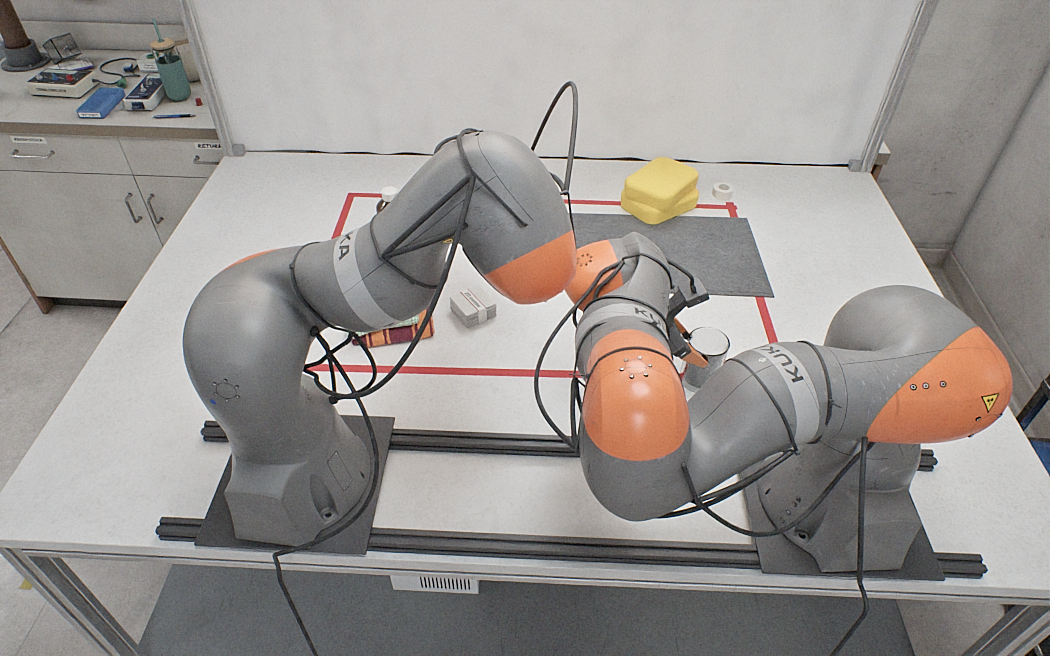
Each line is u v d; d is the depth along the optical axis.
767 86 1.952
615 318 0.998
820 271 1.738
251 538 1.163
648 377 0.810
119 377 1.486
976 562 1.154
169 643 1.739
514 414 1.414
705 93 1.975
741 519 1.242
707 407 0.902
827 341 1.038
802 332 1.582
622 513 0.871
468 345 1.554
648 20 1.851
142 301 1.661
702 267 1.742
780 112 1.999
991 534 1.219
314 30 1.904
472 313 1.568
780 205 1.945
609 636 1.753
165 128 2.283
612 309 1.020
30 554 1.268
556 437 1.335
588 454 0.850
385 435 1.331
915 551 1.157
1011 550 1.197
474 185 0.805
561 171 2.071
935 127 2.717
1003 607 2.042
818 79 1.922
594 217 1.896
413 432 1.344
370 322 0.911
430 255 0.867
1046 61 2.517
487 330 1.588
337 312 0.903
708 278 1.712
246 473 1.090
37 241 2.683
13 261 2.764
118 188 2.485
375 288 0.875
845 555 1.092
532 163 0.821
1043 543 1.206
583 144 2.103
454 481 1.300
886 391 0.871
